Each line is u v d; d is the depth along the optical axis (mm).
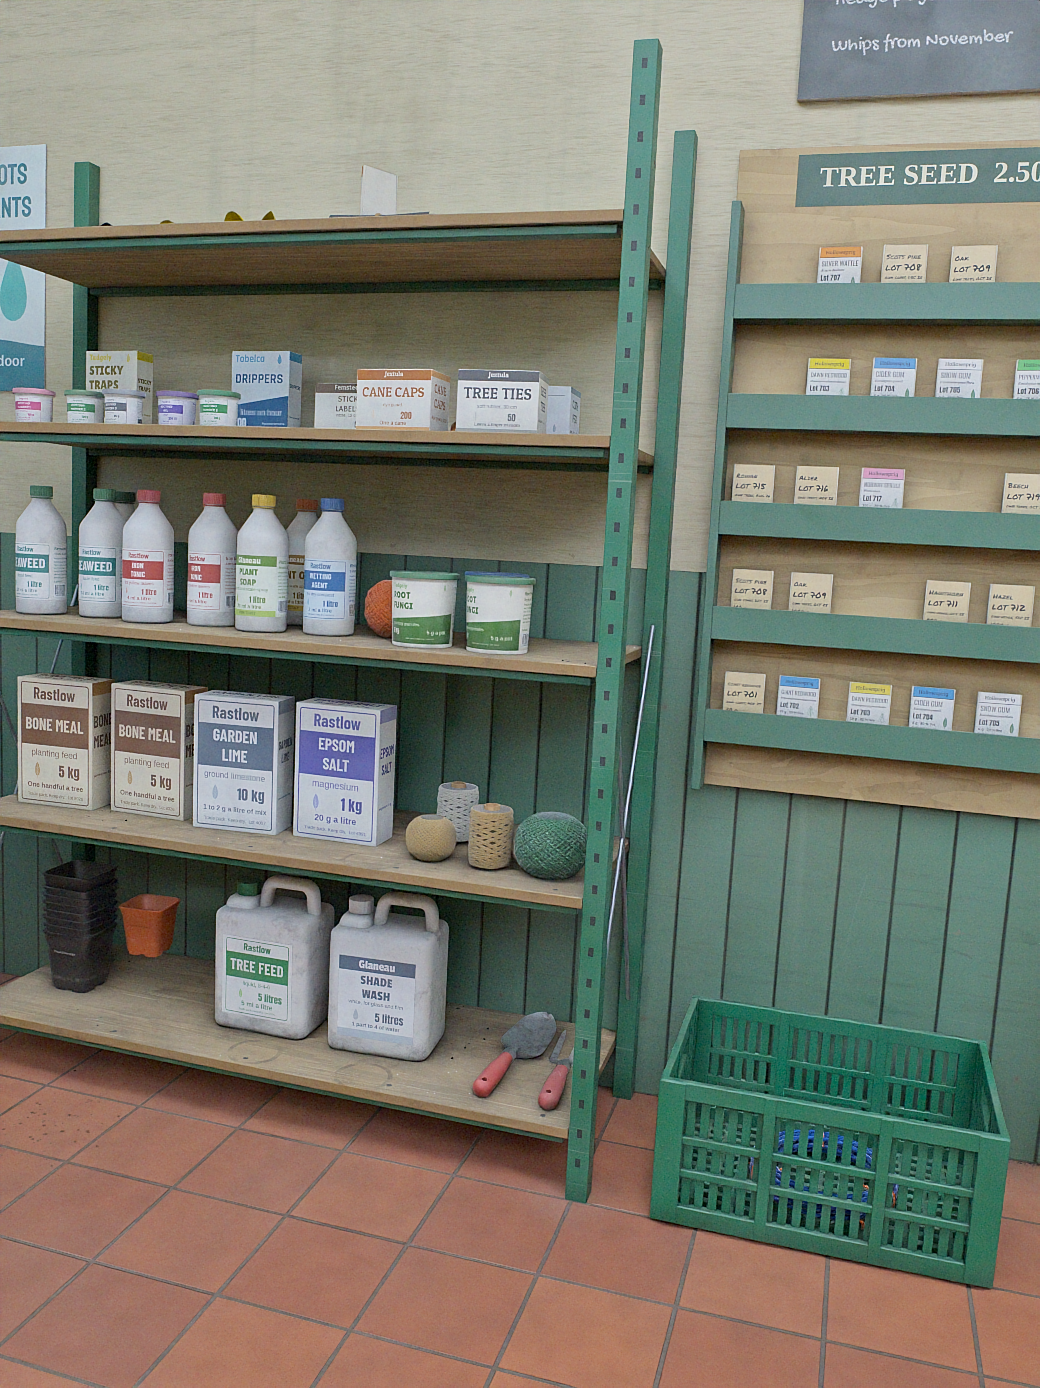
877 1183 1658
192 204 2255
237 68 2197
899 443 1912
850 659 1973
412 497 2190
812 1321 1555
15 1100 2032
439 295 2132
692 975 2136
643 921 2116
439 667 1794
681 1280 1631
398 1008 1995
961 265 1834
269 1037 2075
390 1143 1961
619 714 1724
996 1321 1570
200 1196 1774
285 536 1964
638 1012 2154
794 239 1924
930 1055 1950
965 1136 1616
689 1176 1742
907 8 1840
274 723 1997
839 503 1950
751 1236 1722
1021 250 1828
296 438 1810
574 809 2166
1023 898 1955
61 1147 1889
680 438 2035
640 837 2095
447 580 1842
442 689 2216
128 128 2277
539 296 2079
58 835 2035
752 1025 2033
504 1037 2075
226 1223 1709
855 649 1969
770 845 2069
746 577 1984
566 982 2209
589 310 2056
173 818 2091
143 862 2455
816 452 1952
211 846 1936
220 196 2236
